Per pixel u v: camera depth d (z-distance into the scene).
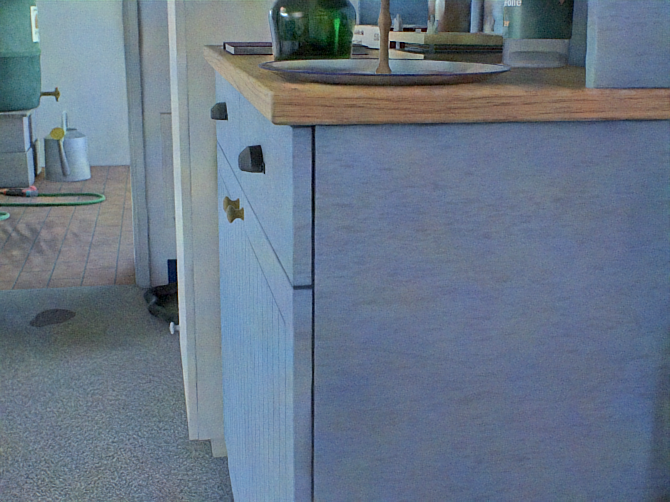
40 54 4.956
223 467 1.943
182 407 2.231
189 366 1.910
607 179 0.863
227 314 1.660
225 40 1.753
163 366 2.484
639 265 0.893
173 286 3.101
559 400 0.915
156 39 2.972
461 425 0.901
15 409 2.212
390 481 0.902
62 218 4.194
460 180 0.835
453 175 0.832
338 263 0.832
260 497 1.204
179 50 1.742
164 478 1.895
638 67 0.840
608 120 0.848
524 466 0.927
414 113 0.797
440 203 0.836
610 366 0.917
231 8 1.739
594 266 0.884
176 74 1.767
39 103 5.035
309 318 0.842
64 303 3.000
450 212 0.841
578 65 1.165
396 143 0.814
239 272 1.375
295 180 0.806
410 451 0.897
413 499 0.912
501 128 0.829
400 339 0.864
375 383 0.871
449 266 0.854
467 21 1.441
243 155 1.024
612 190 0.867
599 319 0.900
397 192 0.826
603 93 0.827
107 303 3.004
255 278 1.150
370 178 0.817
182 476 1.904
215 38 1.748
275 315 0.965
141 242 3.122
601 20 0.821
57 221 4.135
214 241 1.850
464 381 0.889
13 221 4.128
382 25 0.934
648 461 0.956
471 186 0.838
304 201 0.813
